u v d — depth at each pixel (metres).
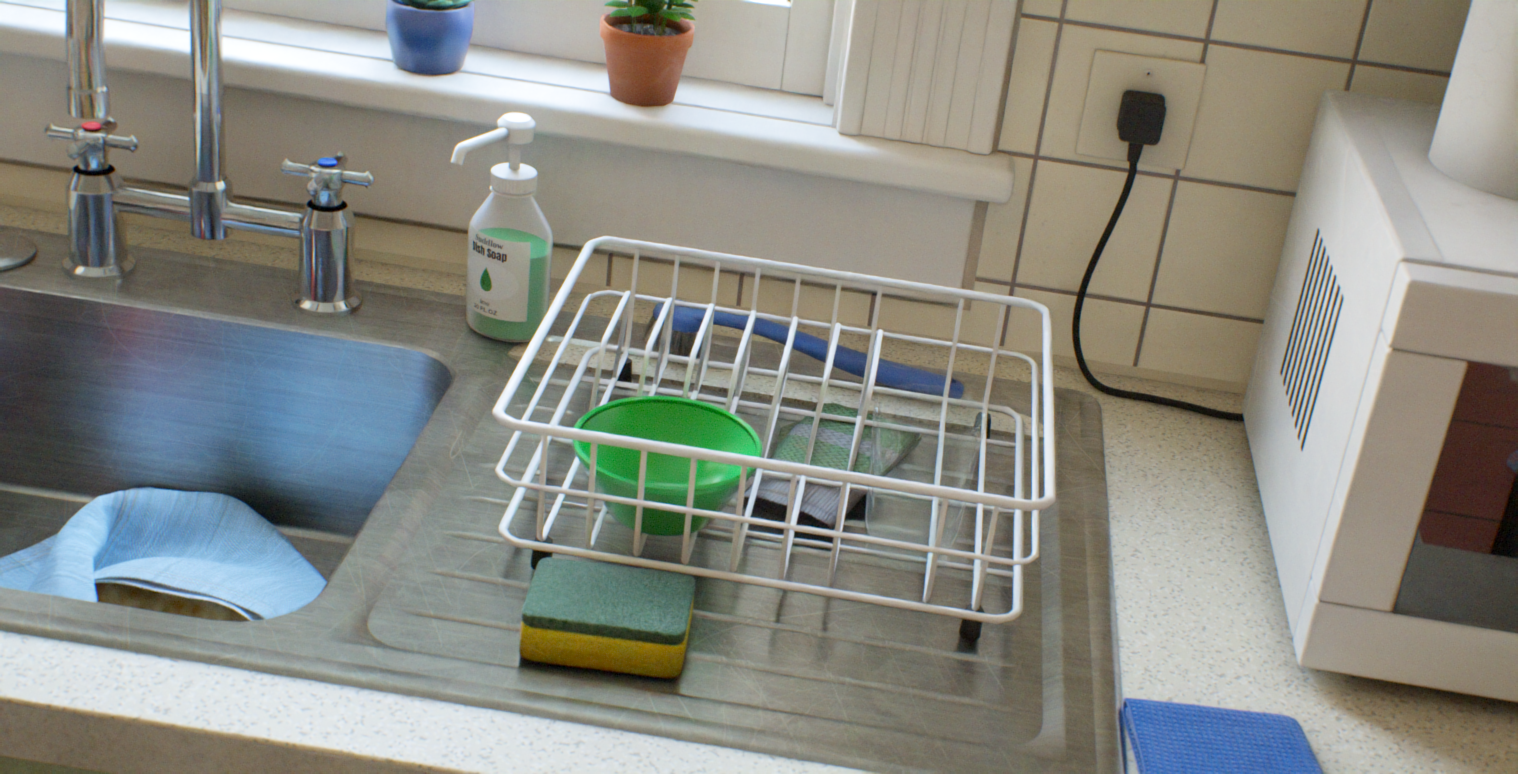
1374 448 1.080
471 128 1.485
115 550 1.379
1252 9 1.387
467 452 1.301
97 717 1.009
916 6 1.401
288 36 1.507
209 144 1.410
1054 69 1.423
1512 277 1.059
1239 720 1.098
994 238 1.488
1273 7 1.384
